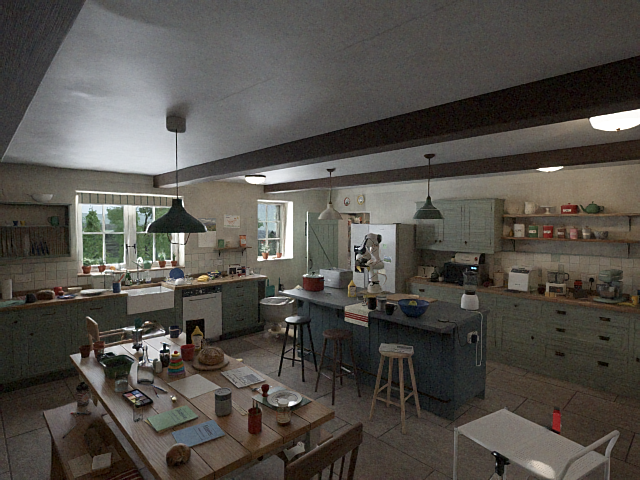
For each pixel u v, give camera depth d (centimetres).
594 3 111.4
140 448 168.8
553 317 425.5
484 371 370.8
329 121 242.4
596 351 397.0
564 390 394.1
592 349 399.5
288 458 212.8
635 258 415.6
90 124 252.2
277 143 311.3
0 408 353.0
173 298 495.0
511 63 153.3
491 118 187.2
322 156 277.6
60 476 254.0
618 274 405.0
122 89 185.0
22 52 111.9
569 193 460.8
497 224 503.9
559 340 421.8
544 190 480.8
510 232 504.0
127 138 294.0
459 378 333.0
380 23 122.8
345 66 157.0
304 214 733.1
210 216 595.0
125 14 118.2
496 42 135.6
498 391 391.1
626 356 378.8
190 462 159.1
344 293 450.4
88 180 476.7
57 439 226.3
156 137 290.0
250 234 648.0
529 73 163.6
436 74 165.2
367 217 892.4
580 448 168.8
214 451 166.8
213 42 136.2
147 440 175.0
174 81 174.4
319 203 760.4
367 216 892.4
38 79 133.1
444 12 116.3
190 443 171.9
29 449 289.2
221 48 140.9
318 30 127.4
